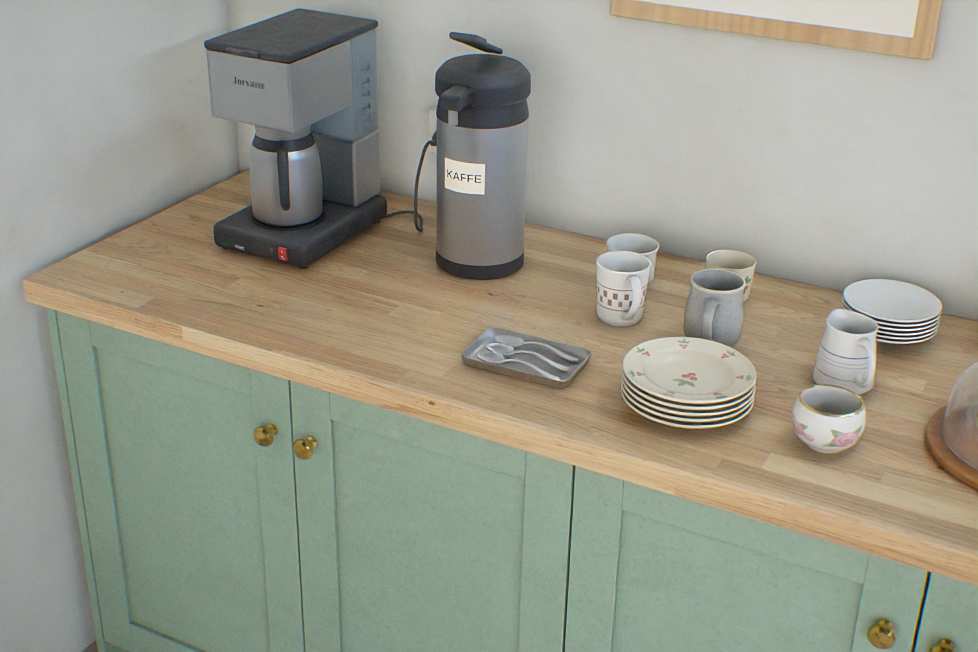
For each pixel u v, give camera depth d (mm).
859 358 1760
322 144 2211
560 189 2262
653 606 1782
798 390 1796
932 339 1940
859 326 1808
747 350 1898
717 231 2151
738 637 1733
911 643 1600
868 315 1882
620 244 2123
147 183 2358
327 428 1933
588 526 1770
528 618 1891
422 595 1990
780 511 1567
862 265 2055
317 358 1853
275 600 2149
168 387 2078
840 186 2022
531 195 2295
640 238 2120
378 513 1964
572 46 2144
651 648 1813
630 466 1646
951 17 1847
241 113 2050
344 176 2216
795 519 1561
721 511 1657
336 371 1824
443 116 2002
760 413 1739
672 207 2173
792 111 2011
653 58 2085
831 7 1904
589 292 2064
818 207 2052
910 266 2019
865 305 1942
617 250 2125
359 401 1881
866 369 1770
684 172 2138
